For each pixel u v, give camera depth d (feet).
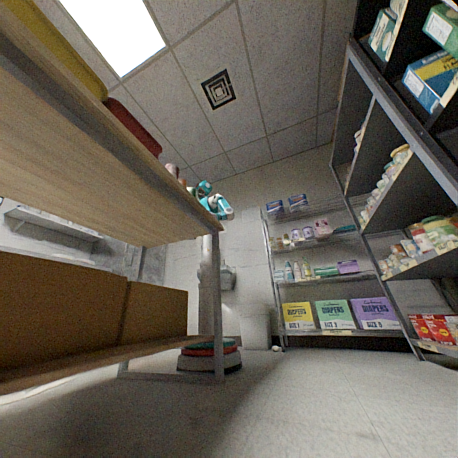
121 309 2.351
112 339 2.173
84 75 1.809
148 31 5.087
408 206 4.105
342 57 5.762
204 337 2.855
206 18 4.906
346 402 2.186
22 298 1.559
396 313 4.471
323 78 6.191
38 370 1.298
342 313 5.245
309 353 4.895
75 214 3.325
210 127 7.502
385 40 2.981
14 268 1.549
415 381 2.894
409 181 3.329
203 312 4.003
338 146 5.894
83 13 4.833
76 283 1.929
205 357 3.306
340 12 4.983
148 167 2.376
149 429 1.816
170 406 2.235
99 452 1.580
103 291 2.177
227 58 5.591
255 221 8.397
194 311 7.893
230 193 9.662
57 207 3.113
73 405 2.554
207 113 6.991
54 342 1.693
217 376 2.893
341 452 1.435
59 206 3.090
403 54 2.832
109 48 5.365
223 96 6.473
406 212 4.345
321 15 4.997
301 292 6.514
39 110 1.752
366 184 5.466
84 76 1.807
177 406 2.222
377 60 4.031
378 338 5.307
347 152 6.132
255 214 8.528
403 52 2.812
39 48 1.403
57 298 1.763
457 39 1.980
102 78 5.944
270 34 5.211
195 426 1.800
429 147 2.449
